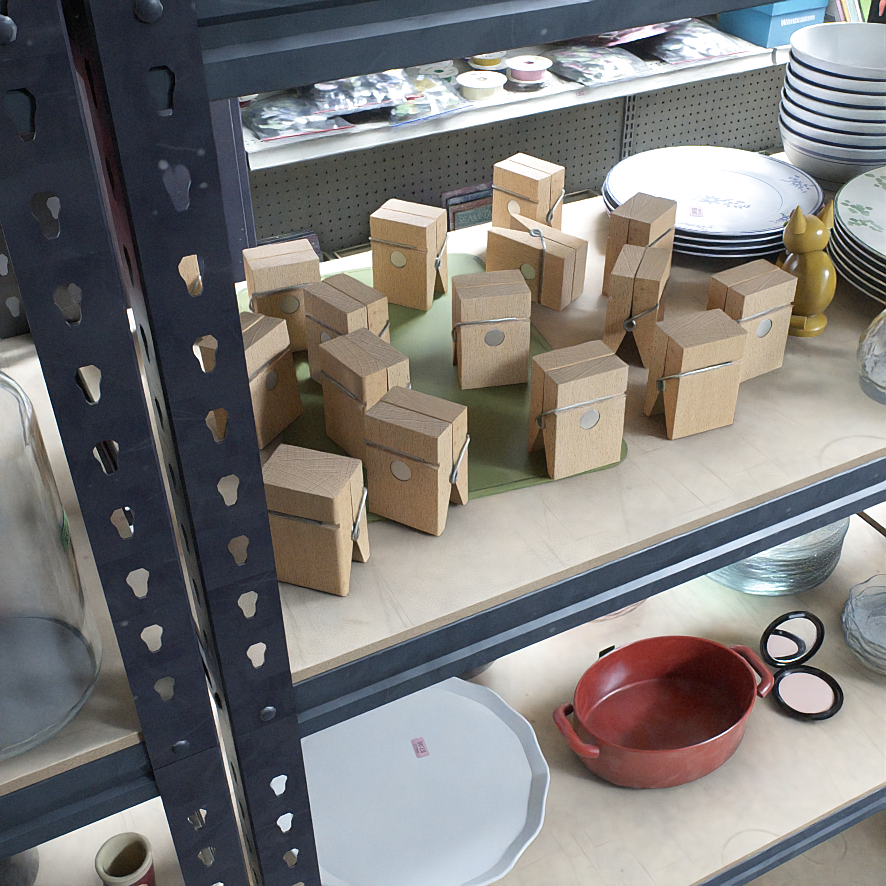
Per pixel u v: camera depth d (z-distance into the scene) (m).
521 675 1.228
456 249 1.021
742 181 1.069
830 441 0.774
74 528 0.708
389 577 0.668
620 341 0.847
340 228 2.719
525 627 0.688
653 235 0.897
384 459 0.682
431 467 0.665
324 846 0.941
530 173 0.969
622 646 1.164
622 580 0.712
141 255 0.432
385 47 0.434
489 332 0.804
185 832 0.635
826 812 1.082
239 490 0.518
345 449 0.764
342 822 0.960
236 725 0.606
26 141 0.389
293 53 0.418
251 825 0.662
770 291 0.799
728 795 1.098
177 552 0.522
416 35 0.438
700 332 0.747
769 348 0.833
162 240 0.433
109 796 0.593
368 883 0.912
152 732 0.578
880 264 0.879
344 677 0.630
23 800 0.564
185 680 0.569
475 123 2.129
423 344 0.882
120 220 0.440
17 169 0.392
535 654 1.253
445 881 0.913
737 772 1.120
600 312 0.924
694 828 1.069
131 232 0.426
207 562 0.533
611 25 0.478
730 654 1.160
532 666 1.238
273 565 0.554
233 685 0.588
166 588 0.530
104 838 1.068
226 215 1.976
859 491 0.790
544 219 0.988
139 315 0.469
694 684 1.202
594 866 1.037
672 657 1.191
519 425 0.791
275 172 2.557
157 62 0.395
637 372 0.849
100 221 0.417
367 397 0.714
